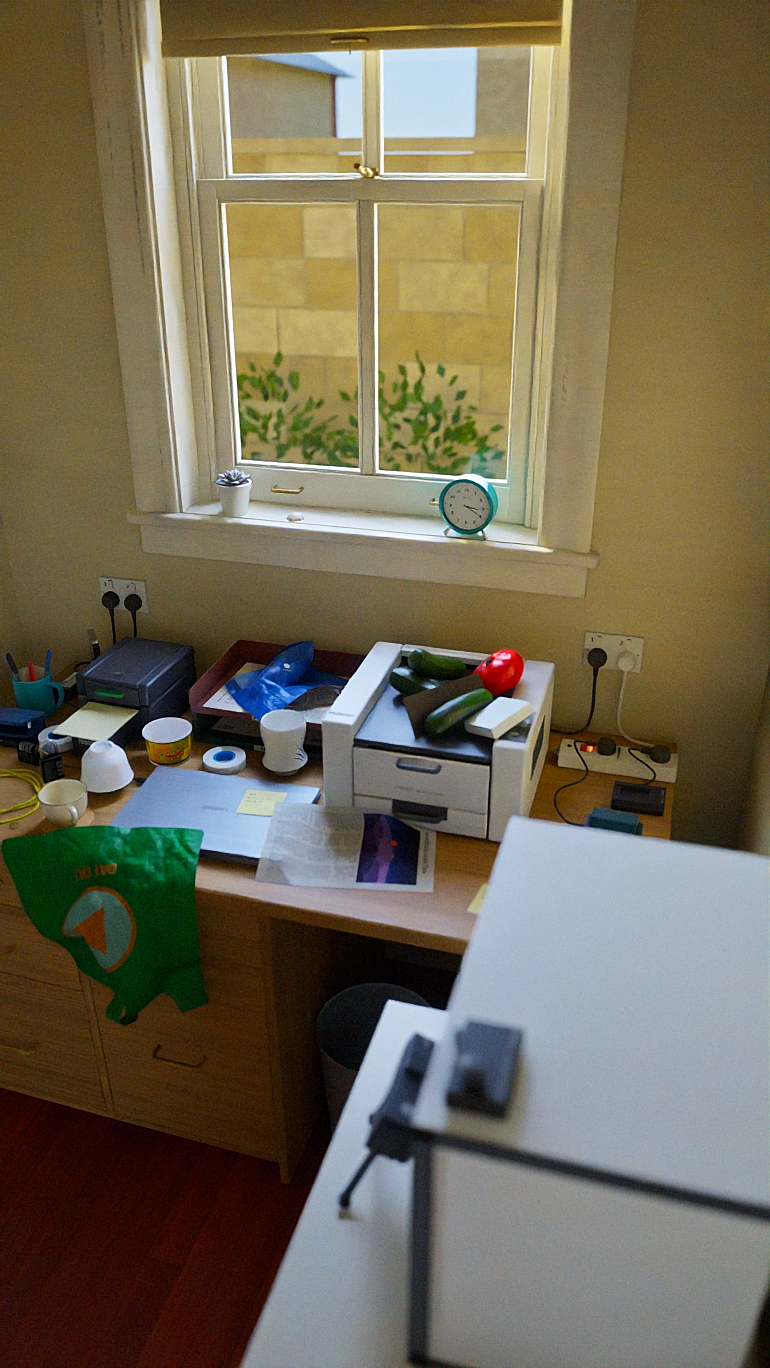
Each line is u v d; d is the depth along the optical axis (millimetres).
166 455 2124
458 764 1716
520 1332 928
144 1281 1825
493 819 1753
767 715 1887
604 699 2105
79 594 2367
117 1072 1997
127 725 2057
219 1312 1775
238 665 2238
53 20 1806
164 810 1833
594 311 1756
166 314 2007
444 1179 858
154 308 1986
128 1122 2063
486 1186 847
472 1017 941
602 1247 841
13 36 1838
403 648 2017
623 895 1095
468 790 1734
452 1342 967
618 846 1173
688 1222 798
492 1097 833
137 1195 1982
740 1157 803
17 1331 1740
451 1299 935
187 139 1923
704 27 1539
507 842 1181
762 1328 1099
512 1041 886
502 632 2103
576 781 1954
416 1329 970
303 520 2134
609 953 1015
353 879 1691
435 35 1684
